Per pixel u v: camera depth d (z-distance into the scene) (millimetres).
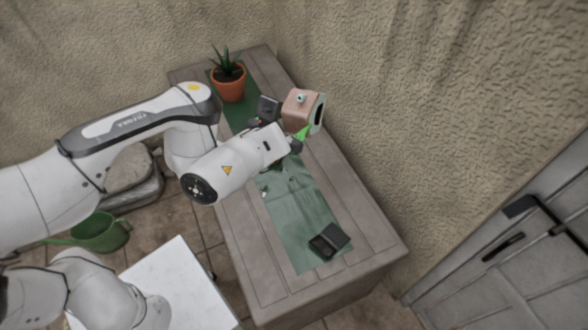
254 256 1024
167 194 1865
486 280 892
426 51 743
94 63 1417
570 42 463
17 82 1337
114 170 1650
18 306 513
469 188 771
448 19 653
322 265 1001
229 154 560
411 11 741
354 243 1039
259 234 1066
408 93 859
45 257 1663
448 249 941
